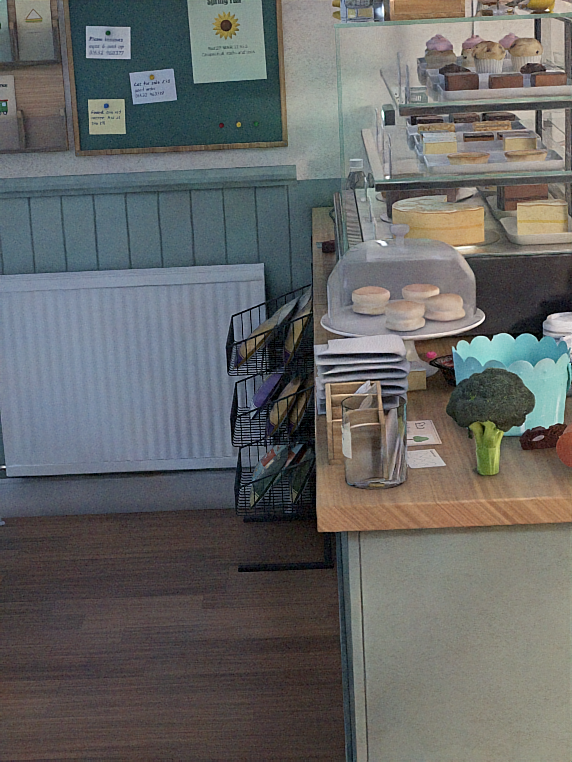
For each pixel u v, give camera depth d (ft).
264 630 14.019
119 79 15.904
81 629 14.225
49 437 16.546
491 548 7.992
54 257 16.399
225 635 13.959
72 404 16.438
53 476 17.005
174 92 15.927
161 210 16.264
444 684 8.180
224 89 15.915
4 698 13.007
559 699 8.193
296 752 11.928
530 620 8.086
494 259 10.588
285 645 13.706
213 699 12.812
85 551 16.018
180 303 16.163
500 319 10.689
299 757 11.854
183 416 16.454
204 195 16.220
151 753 12.020
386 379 9.299
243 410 16.172
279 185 16.184
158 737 12.253
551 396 8.767
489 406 7.943
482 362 9.231
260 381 16.351
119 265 16.412
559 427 8.550
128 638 13.996
